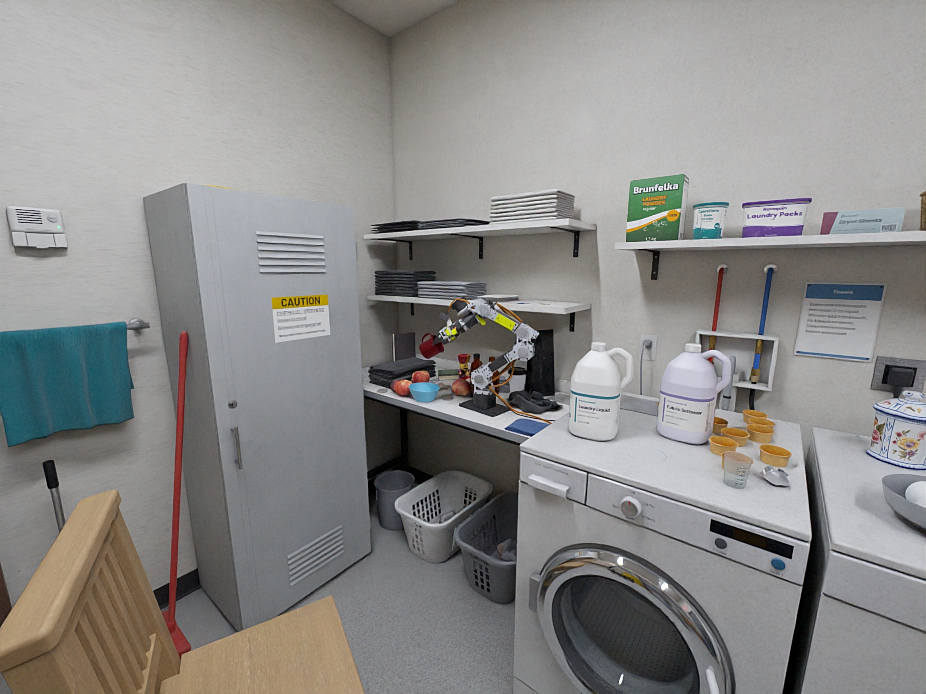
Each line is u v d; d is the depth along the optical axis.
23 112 1.329
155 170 1.619
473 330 2.366
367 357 2.585
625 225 1.754
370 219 2.475
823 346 1.404
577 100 1.800
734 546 0.905
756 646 0.911
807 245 1.272
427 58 2.273
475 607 1.825
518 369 1.956
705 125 1.523
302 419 1.735
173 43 1.616
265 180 1.959
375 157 2.449
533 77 1.909
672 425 1.249
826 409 1.430
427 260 2.507
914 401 1.089
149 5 1.545
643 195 1.516
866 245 1.271
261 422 1.594
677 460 1.128
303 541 1.812
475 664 1.563
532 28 1.876
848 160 1.302
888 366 1.311
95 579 0.794
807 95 1.338
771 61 1.381
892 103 1.225
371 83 2.364
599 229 1.826
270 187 1.981
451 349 2.496
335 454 1.893
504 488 2.402
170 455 1.781
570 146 1.850
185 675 1.050
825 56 1.298
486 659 1.583
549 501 1.199
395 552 2.178
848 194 1.314
